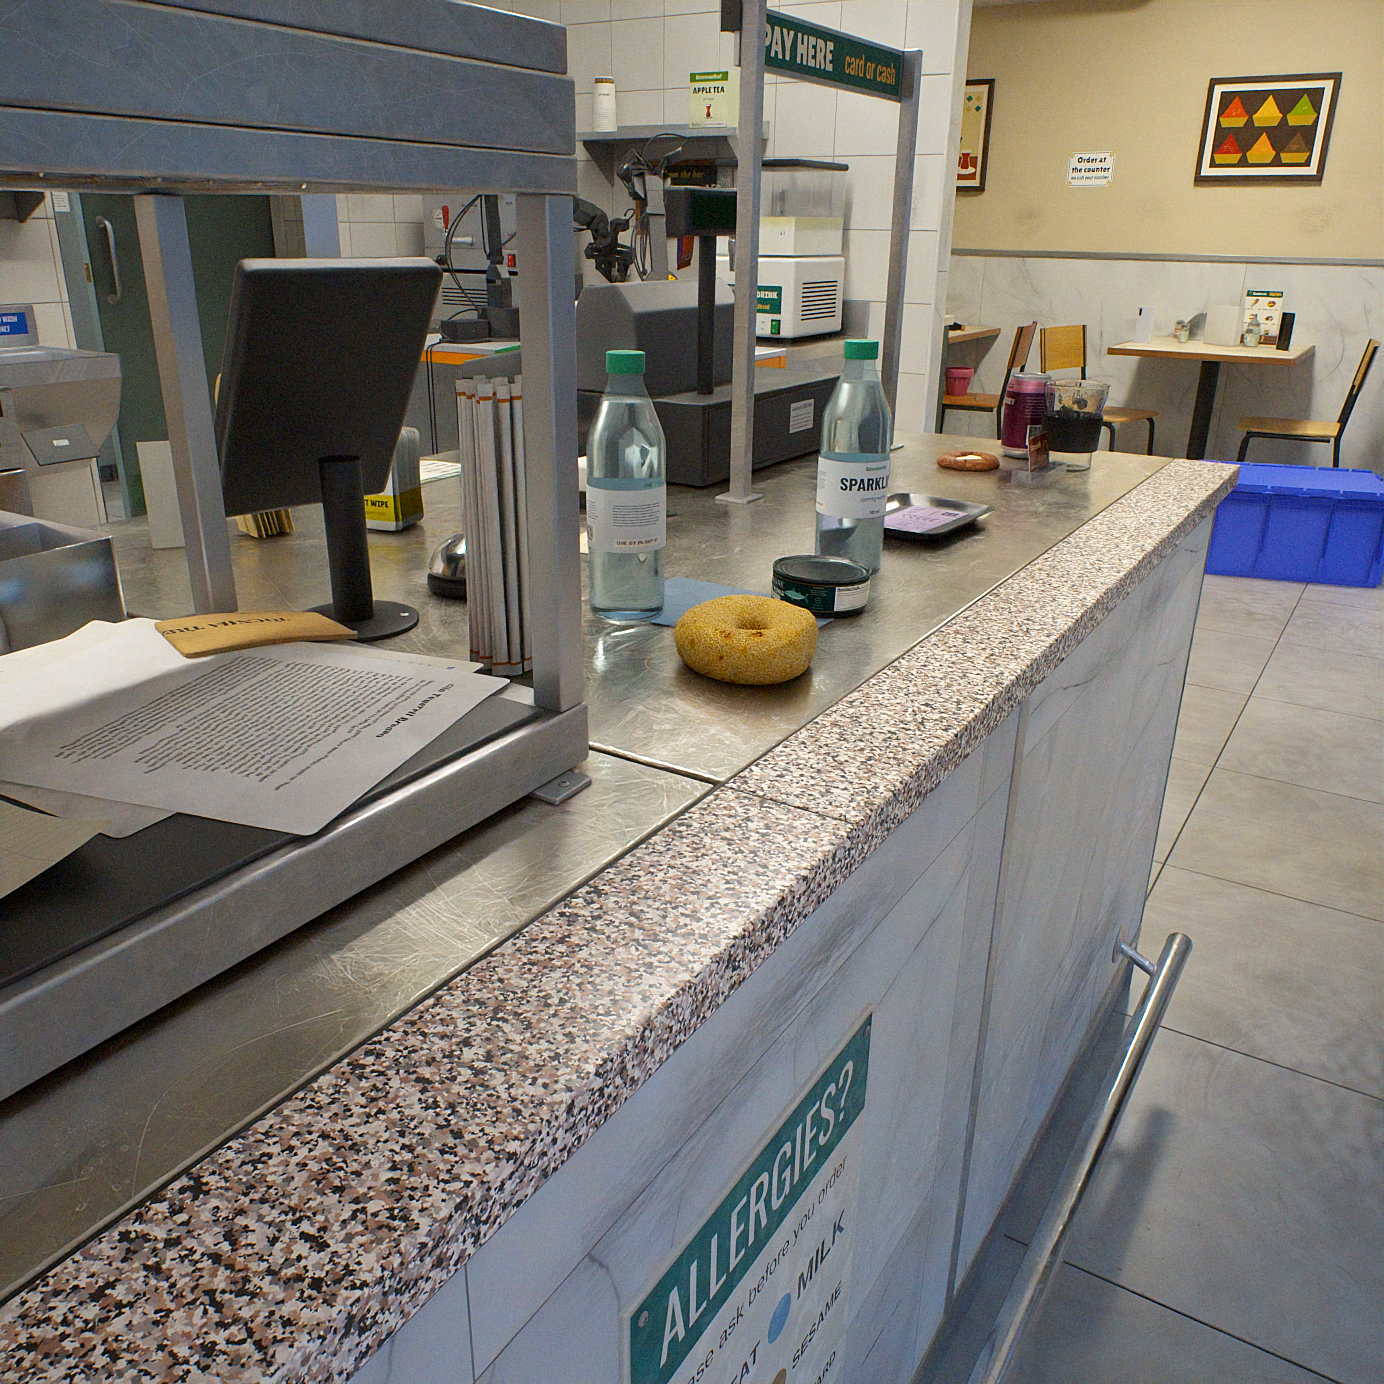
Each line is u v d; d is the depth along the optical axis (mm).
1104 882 1573
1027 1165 1500
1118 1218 1552
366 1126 432
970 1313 1413
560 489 643
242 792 577
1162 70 5193
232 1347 347
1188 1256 1496
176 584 1066
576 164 596
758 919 566
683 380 1559
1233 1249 1507
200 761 608
